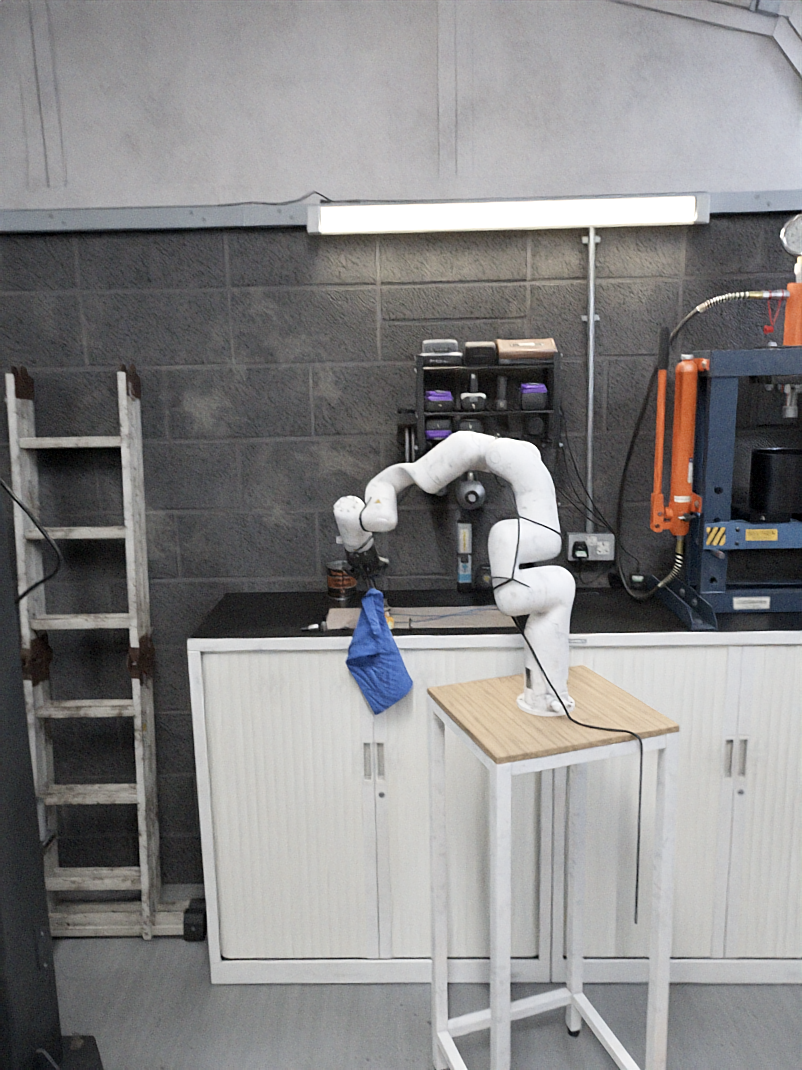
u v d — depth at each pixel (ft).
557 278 8.364
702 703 7.560
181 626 9.169
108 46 8.046
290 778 7.790
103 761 9.503
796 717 7.564
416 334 8.499
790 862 7.854
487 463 5.964
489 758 5.434
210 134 8.180
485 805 7.813
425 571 8.984
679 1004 7.826
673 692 7.548
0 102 8.166
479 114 8.094
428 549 8.935
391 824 7.861
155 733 9.428
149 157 8.234
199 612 9.133
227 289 8.459
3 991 6.341
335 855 7.948
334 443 8.733
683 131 8.087
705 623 7.546
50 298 8.501
